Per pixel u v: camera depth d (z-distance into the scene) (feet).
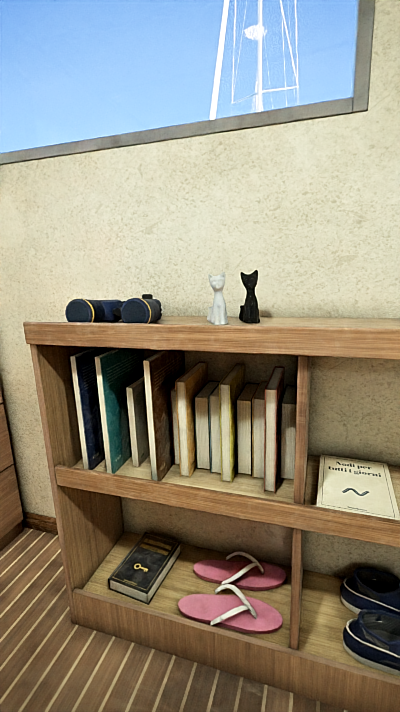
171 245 3.055
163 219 3.022
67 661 2.922
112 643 3.049
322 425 3.026
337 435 3.008
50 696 2.687
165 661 2.897
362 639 2.567
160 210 3.012
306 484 2.705
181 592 3.204
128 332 2.313
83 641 3.074
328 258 2.710
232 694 2.660
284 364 3.002
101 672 2.835
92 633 3.138
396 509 2.327
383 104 2.389
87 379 2.876
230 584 3.109
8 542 4.185
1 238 3.562
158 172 2.943
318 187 2.619
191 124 2.767
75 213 3.255
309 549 3.340
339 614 2.957
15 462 4.251
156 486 2.585
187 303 3.134
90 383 2.917
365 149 2.478
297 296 2.842
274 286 2.877
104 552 3.601
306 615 2.958
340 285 2.729
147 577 3.228
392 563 3.127
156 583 3.225
